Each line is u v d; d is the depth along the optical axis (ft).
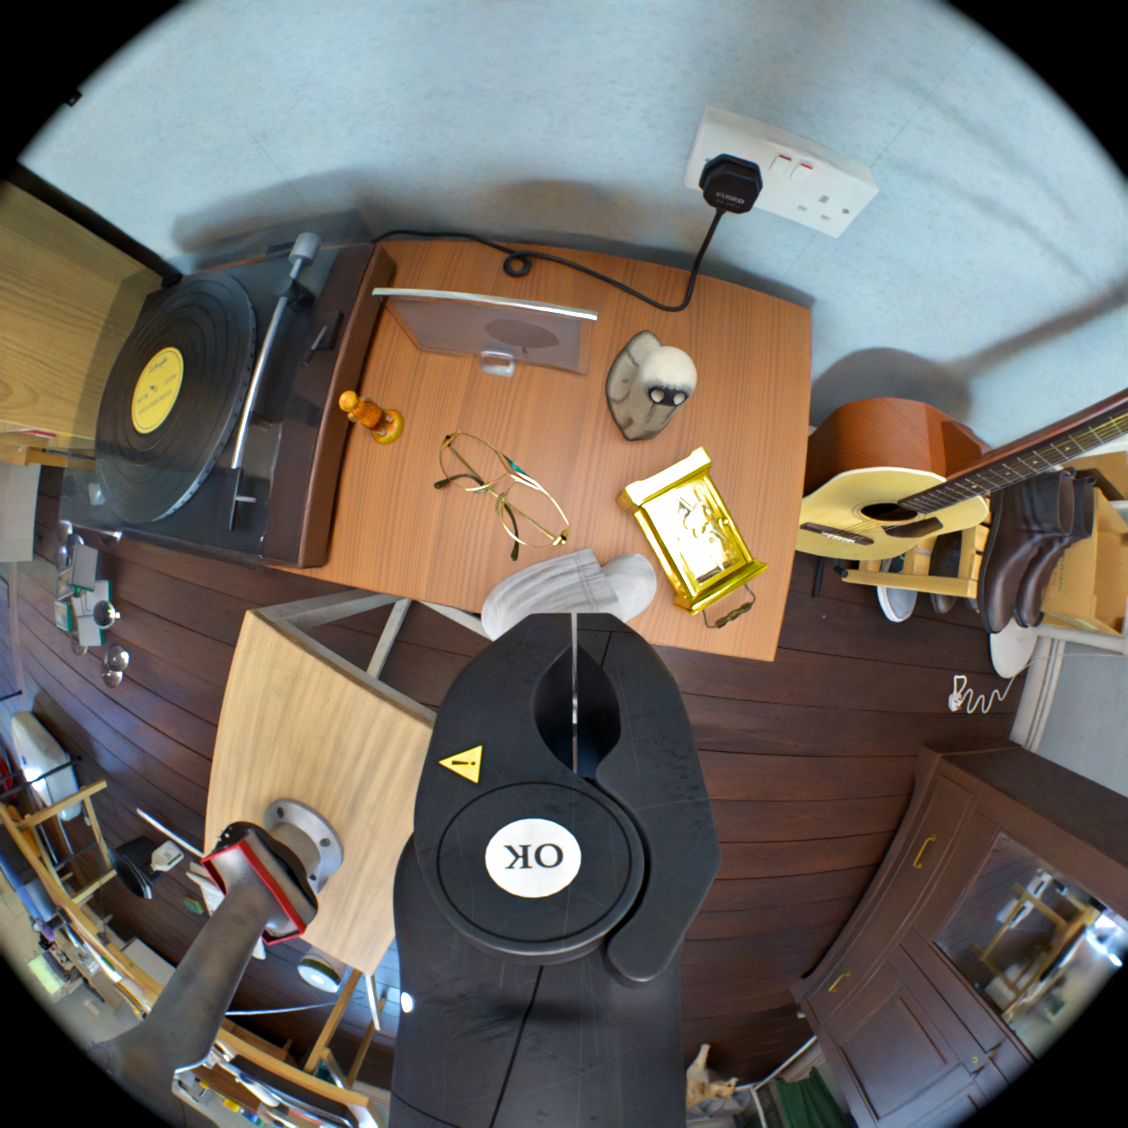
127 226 0.888
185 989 0.362
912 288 1.104
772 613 1.443
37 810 3.776
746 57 0.460
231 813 1.365
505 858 0.254
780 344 1.410
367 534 1.443
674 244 1.382
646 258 1.516
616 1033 0.170
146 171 0.607
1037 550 1.584
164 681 3.551
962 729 3.513
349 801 1.353
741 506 1.432
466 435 1.430
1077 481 1.369
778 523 1.433
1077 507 1.366
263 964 3.708
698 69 0.551
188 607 3.517
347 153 0.938
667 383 0.944
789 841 3.557
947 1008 1.277
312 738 1.346
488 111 0.805
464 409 1.427
